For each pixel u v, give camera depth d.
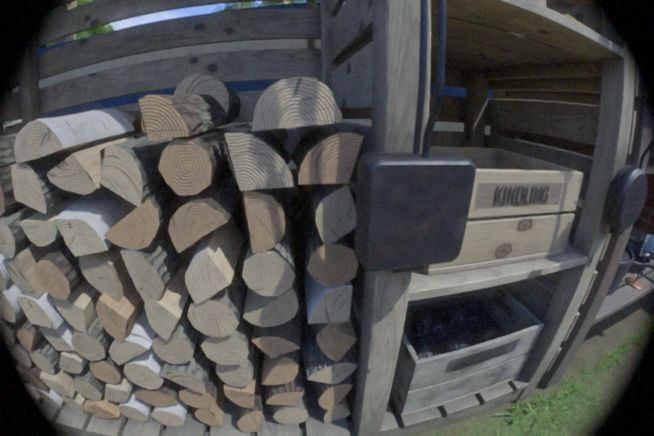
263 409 0.593
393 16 0.261
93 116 0.382
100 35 0.613
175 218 0.347
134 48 0.654
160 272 0.376
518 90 0.738
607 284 0.516
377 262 0.303
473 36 0.441
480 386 0.589
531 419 0.573
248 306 0.446
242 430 0.526
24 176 0.289
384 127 0.307
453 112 0.868
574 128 0.511
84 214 0.337
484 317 0.744
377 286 0.381
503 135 0.860
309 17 0.707
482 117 0.830
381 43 0.286
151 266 0.363
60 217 0.317
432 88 0.927
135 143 0.351
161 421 0.504
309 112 0.326
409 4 0.257
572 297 0.492
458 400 0.592
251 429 0.529
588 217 0.453
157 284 0.377
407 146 0.316
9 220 0.302
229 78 0.739
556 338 0.537
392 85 0.289
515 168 0.594
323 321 0.446
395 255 0.303
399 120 0.304
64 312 0.375
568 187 0.416
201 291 0.385
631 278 0.708
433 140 0.893
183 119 0.306
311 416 0.579
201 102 0.403
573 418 0.530
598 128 0.406
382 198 0.275
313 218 0.508
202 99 0.415
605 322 0.852
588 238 0.455
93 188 0.323
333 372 0.492
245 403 0.509
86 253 0.341
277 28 0.707
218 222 0.354
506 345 0.543
